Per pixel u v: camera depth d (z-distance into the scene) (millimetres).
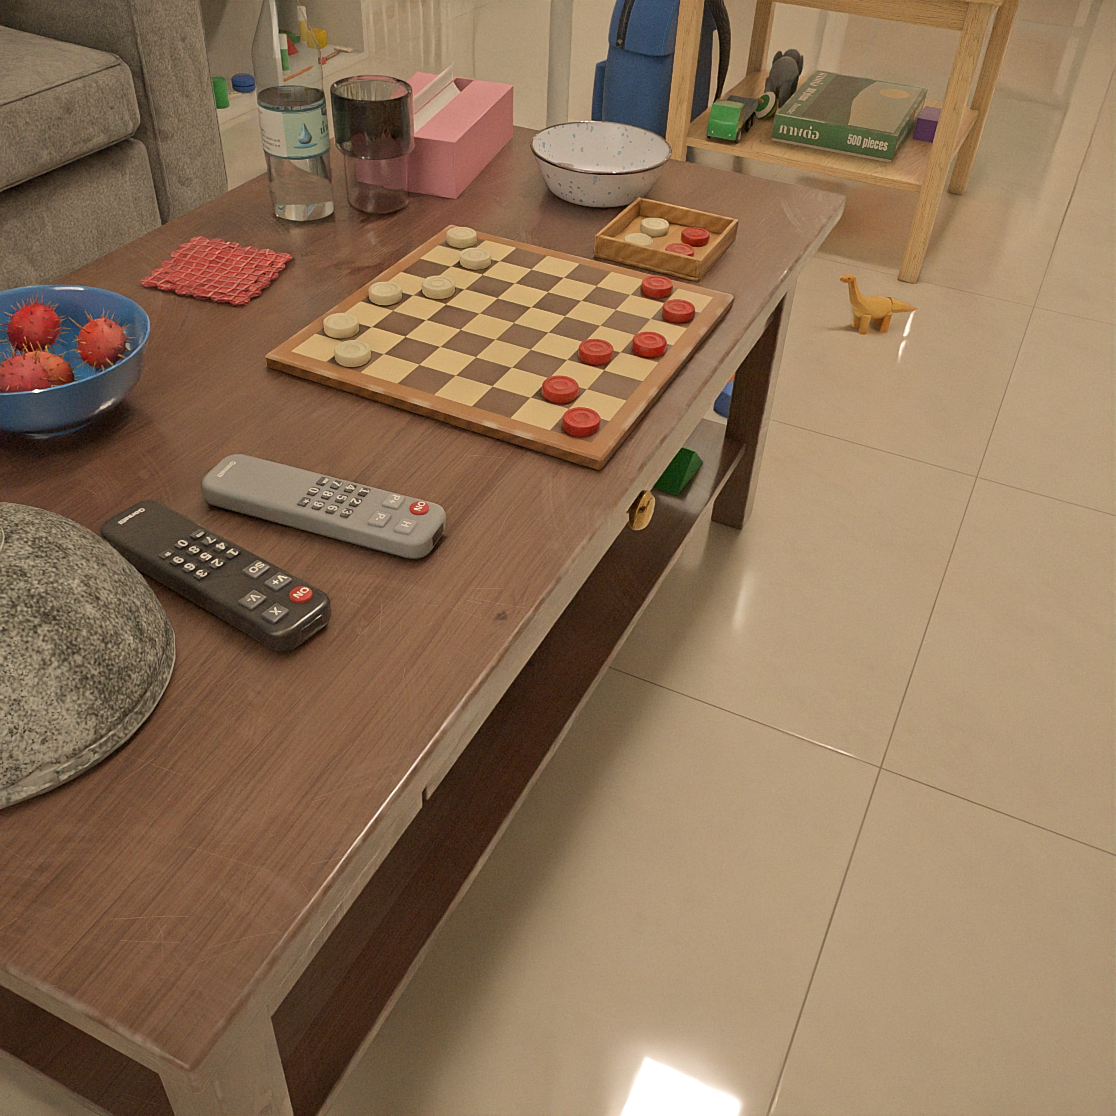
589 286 1020
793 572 1423
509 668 687
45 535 598
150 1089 763
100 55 1573
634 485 818
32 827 561
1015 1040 959
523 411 853
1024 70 3144
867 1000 980
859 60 3158
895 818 1132
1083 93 3003
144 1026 485
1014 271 2138
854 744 1206
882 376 1813
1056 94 2988
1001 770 1187
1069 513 1546
